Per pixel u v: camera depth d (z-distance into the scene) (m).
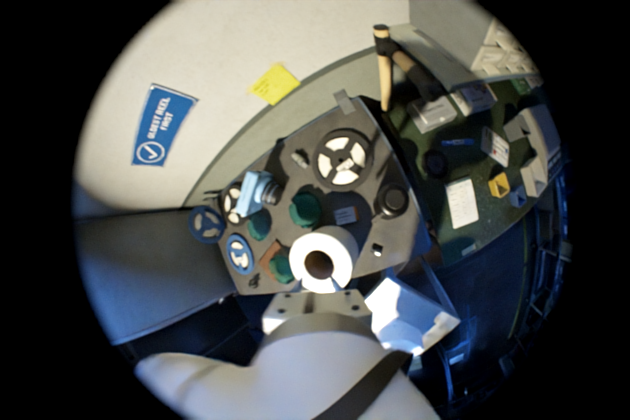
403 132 0.430
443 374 0.876
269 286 0.536
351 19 0.142
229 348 1.419
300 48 0.195
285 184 0.482
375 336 0.062
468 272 0.967
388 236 0.381
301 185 0.462
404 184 0.361
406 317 0.348
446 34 0.082
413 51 0.145
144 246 0.316
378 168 0.382
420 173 0.421
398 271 1.097
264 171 0.474
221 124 0.300
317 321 0.064
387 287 0.371
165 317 0.267
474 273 0.937
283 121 0.411
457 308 0.982
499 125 0.270
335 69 0.278
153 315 0.223
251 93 0.261
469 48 0.067
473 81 0.110
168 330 0.813
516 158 0.250
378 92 0.409
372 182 0.390
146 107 0.112
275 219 0.502
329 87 0.337
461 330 0.757
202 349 1.057
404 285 0.377
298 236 0.474
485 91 0.227
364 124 0.387
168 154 0.259
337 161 0.404
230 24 0.089
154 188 0.318
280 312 0.093
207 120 0.261
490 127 0.293
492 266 0.846
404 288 0.356
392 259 0.378
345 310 0.098
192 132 0.262
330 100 0.393
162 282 0.335
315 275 0.358
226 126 0.316
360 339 0.052
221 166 0.468
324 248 0.330
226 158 0.443
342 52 0.229
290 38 0.164
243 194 0.395
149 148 0.193
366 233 0.401
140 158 0.188
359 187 0.403
